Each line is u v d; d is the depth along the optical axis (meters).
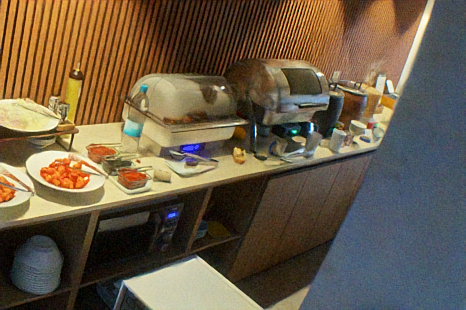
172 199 2.429
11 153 2.237
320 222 3.377
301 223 3.188
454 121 0.469
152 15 2.540
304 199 3.036
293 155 2.726
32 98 2.407
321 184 3.080
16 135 2.147
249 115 2.710
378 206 0.556
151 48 2.636
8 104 2.276
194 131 2.425
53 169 2.026
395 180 0.535
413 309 0.520
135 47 2.577
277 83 2.565
